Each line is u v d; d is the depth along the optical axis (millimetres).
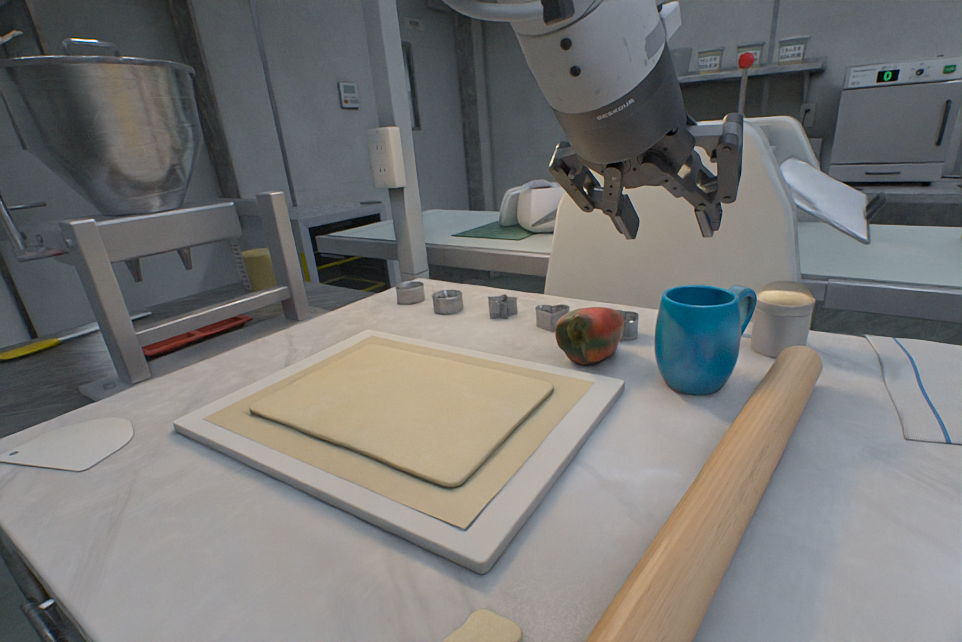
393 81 1020
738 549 355
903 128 2160
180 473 481
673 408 534
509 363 636
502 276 4262
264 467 467
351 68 2733
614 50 256
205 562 374
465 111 3719
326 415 528
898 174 2198
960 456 433
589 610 317
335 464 458
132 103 761
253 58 2289
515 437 480
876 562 338
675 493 412
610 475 438
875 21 2459
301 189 2597
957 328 2164
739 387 567
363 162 2901
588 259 959
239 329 1009
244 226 2369
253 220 2265
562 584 337
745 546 357
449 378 591
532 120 3630
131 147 776
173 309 1169
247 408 566
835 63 2596
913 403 512
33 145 757
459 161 3801
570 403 533
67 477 487
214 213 939
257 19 2274
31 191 1825
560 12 230
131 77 753
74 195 1929
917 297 762
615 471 443
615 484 427
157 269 2208
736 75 2617
